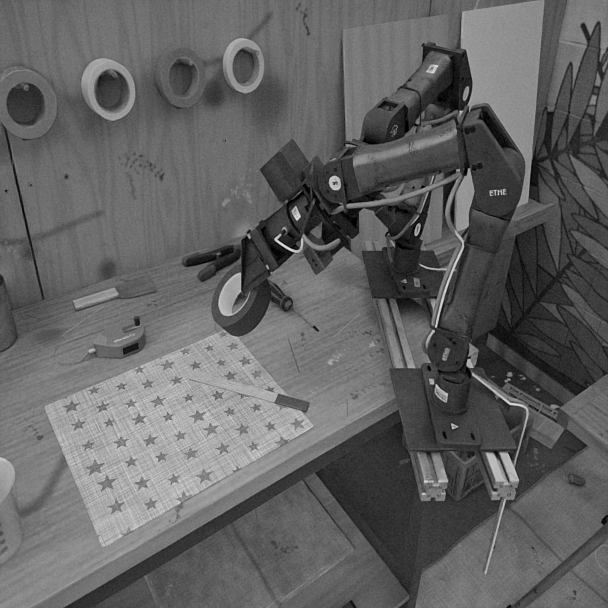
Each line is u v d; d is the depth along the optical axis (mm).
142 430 1060
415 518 1511
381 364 1218
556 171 2271
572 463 2267
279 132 1574
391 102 1121
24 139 1164
